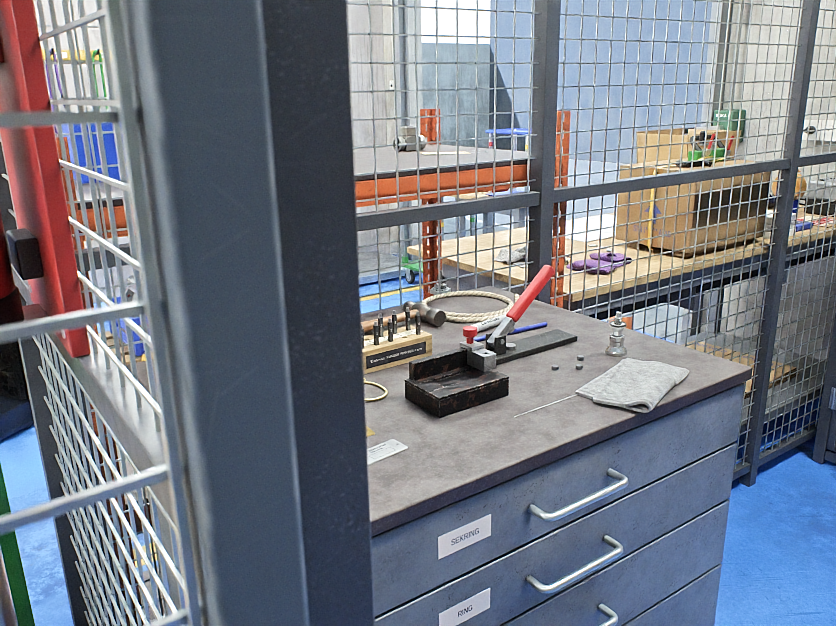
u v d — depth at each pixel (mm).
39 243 693
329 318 264
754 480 2533
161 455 480
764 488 2514
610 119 12787
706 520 1114
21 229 739
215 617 214
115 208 1161
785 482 2549
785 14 3156
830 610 1931
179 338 189
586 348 1171
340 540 291
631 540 1005
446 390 948
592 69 12908
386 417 941
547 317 1331
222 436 199
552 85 1565
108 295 569
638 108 12264
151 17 164
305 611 232
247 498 208
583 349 1167
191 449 200
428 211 1460
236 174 184
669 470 1020
